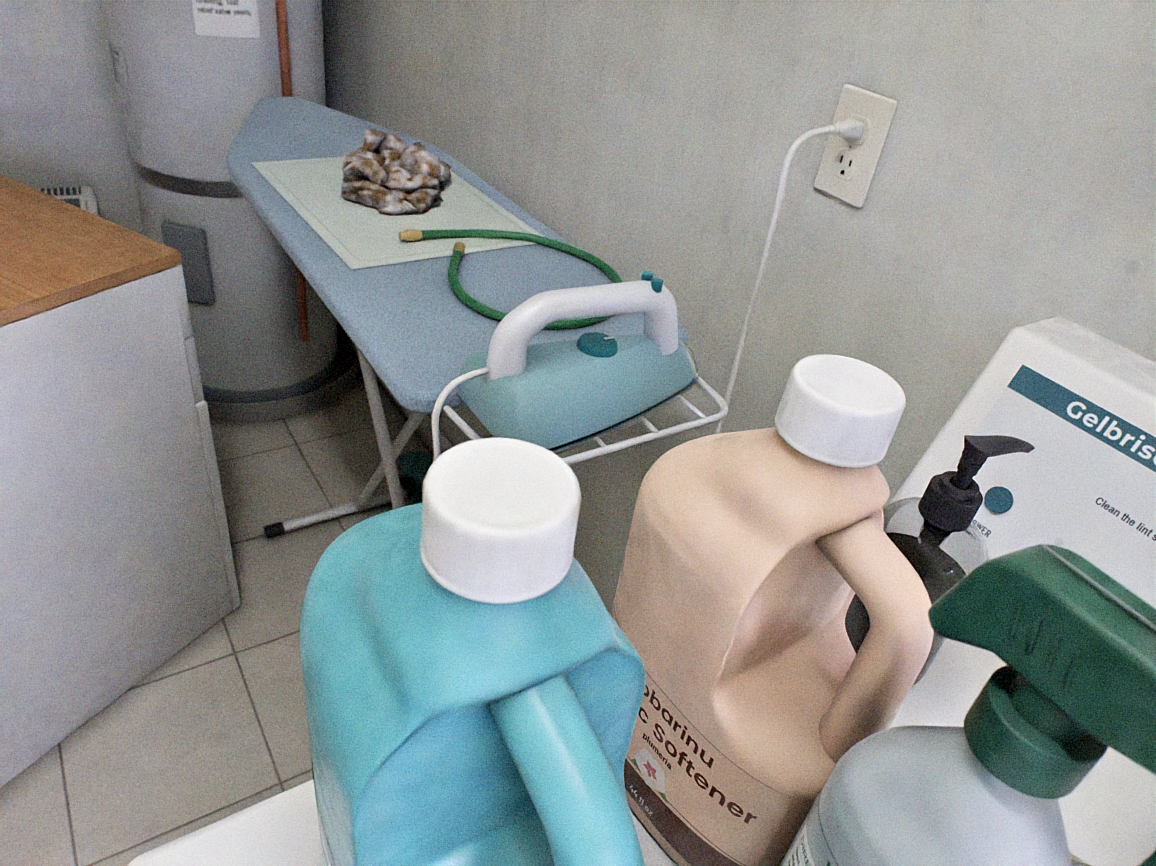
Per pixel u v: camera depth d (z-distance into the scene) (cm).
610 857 20.1
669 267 116.5
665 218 114.9
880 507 31.1
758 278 88.9
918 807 24.7
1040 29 67.9
